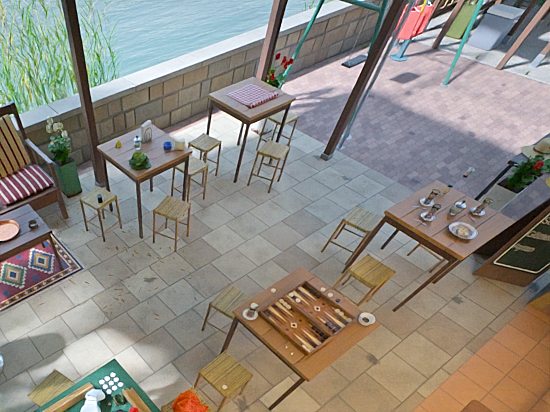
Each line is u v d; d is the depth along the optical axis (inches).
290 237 121.43
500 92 166.16
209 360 97.72
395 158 142.54
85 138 140.65
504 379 91.63
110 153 106.53
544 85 168.01
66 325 105.67
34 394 78.48
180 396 75.56
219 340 100.97
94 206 111.43
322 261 115.17
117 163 104.23
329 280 110.93
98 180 136.14
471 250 80.86
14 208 114.17
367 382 92.60
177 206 109.92
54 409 61.39
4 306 110.01
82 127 136.54
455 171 136.80
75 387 66.62
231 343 100.30
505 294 105.63
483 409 87.48
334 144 137.34
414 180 134.89
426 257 114.41
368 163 141.48
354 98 122.28
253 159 145.75
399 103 164.38
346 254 116.38
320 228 123.18
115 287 112.67
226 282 112.05
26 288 113.52
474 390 90.37
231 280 112.41
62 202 124.07
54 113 126.60
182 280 113.16
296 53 148.65
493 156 140.84
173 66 142.66
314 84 176.78
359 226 102.37
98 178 135.35
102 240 124.09
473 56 186.15
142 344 101.22
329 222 124.59
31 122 123.93
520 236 96.94
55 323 106.20
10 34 137.77
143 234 124.91
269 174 140.14
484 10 213.45
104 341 102.23
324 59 189.64
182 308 107.36
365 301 106.20
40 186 116.03
